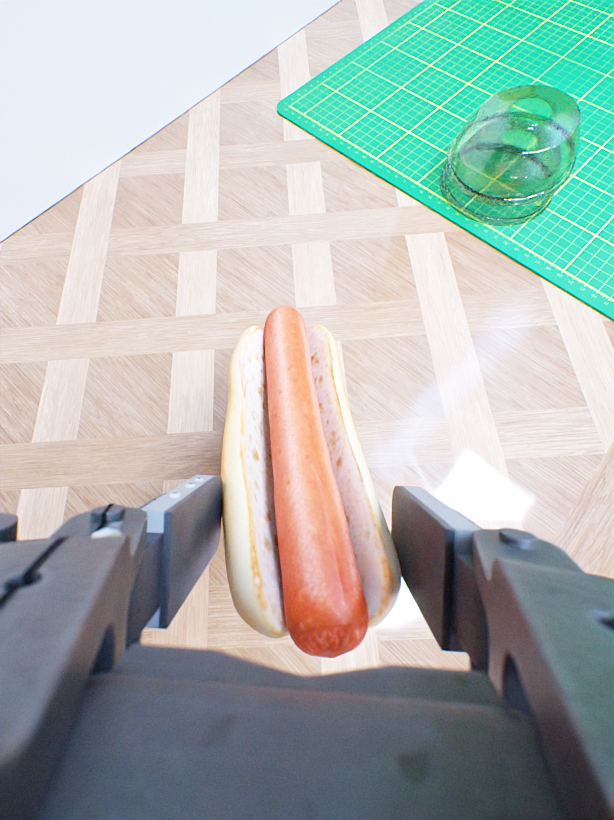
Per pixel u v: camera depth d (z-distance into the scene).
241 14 0.345
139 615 0.055
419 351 0.257
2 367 0.268
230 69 0.371
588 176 0.305
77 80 0.282
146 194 0.325
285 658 0.195
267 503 0.102
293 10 0.383
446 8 0.402
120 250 0.303
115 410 0.251
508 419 0.236
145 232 0.309
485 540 0.052
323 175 0.323
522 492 0.220
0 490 0.235
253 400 0.125
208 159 0.337
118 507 0.056
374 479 0.226
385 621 0.199
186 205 0.318
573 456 0.226
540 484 0.221
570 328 0.258
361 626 0.068
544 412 0.237
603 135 0.321
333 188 0.317
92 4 0.261
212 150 0.341
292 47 0.394
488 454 0.229
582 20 0.382
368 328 0.265
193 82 0.350
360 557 0.086
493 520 0.215
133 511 0.059
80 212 0.320
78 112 0.295
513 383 0.245
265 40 0.380
